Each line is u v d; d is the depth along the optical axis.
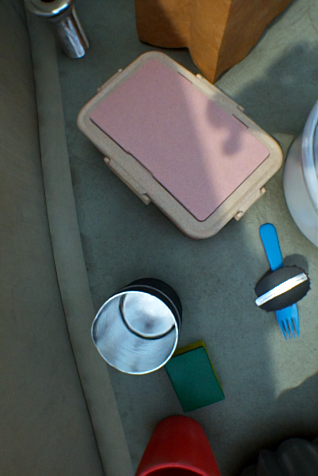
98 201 0.314
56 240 0.320
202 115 0.236
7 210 0.237
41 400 0.217
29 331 0.231
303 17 0.297
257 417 0.273
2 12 0.289
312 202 0.199
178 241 0.299
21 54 0.317
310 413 0.266
